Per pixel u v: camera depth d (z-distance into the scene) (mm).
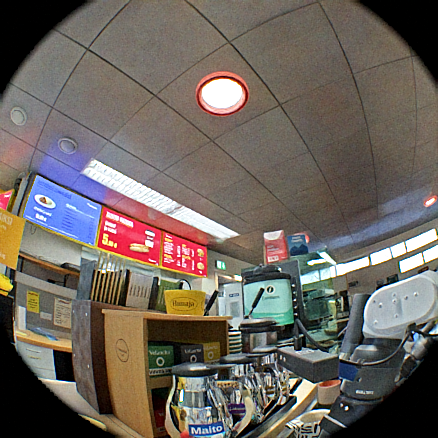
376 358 180
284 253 1562
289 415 377
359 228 3623
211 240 3654
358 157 1916
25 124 1230
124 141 1662
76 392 392
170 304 527
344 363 190
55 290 1681
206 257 3797
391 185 2360
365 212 3037
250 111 1494
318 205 2768
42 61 819
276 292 992
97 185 2157
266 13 825
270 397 408
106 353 412
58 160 1725
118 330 407
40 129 1338
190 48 1034
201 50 1052
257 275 1013
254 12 825
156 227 3139
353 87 1223
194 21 872
